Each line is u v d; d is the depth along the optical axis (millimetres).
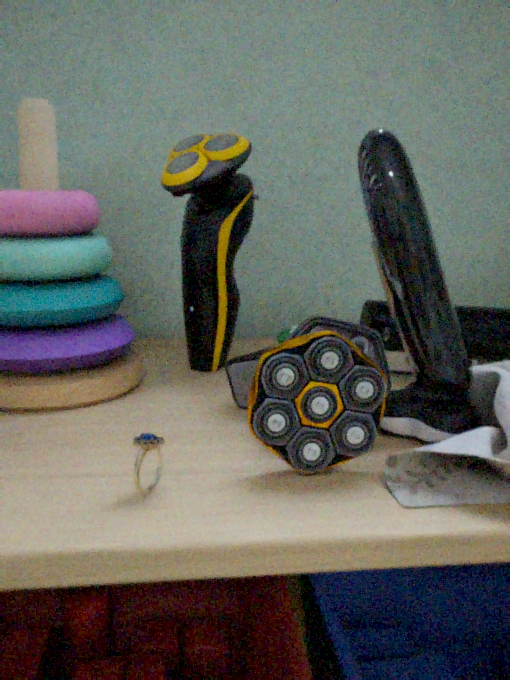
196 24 527
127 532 247
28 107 379
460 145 581
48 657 497
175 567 241
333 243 585
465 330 441
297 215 575
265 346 545
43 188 391
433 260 321
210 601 571
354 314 604
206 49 533
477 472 306
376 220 320
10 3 505
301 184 569
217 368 465
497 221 602
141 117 538
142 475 296
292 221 575
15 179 535
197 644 522
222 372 464
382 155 314
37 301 369
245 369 376
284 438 293
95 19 516
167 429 352
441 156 581
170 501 272
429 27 553
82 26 516
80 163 539
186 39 529
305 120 557
